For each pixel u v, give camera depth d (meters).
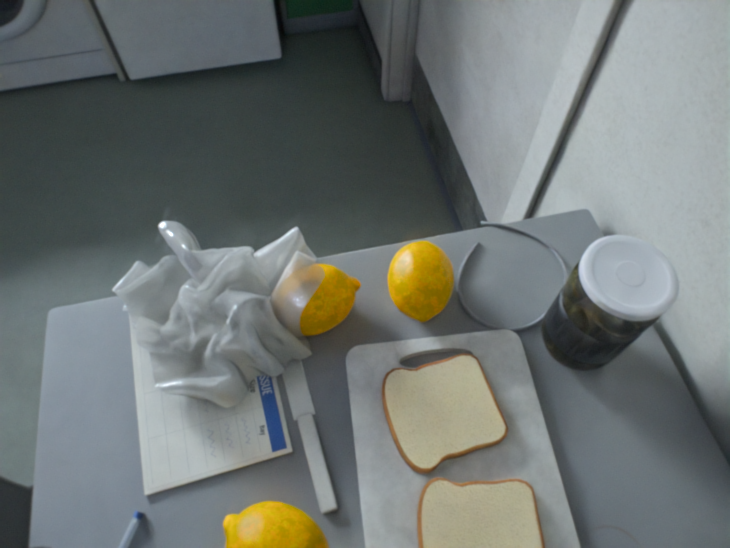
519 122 1.073
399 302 0.579
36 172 1.685
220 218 1.595
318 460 0.526
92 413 0.556
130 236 1.558
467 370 0.560
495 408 0.539
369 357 0.580
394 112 1.840
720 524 0.505
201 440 0.539
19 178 1.671
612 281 0.471
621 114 0.632
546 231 0.684
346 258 0.660
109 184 1.661
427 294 0.565
